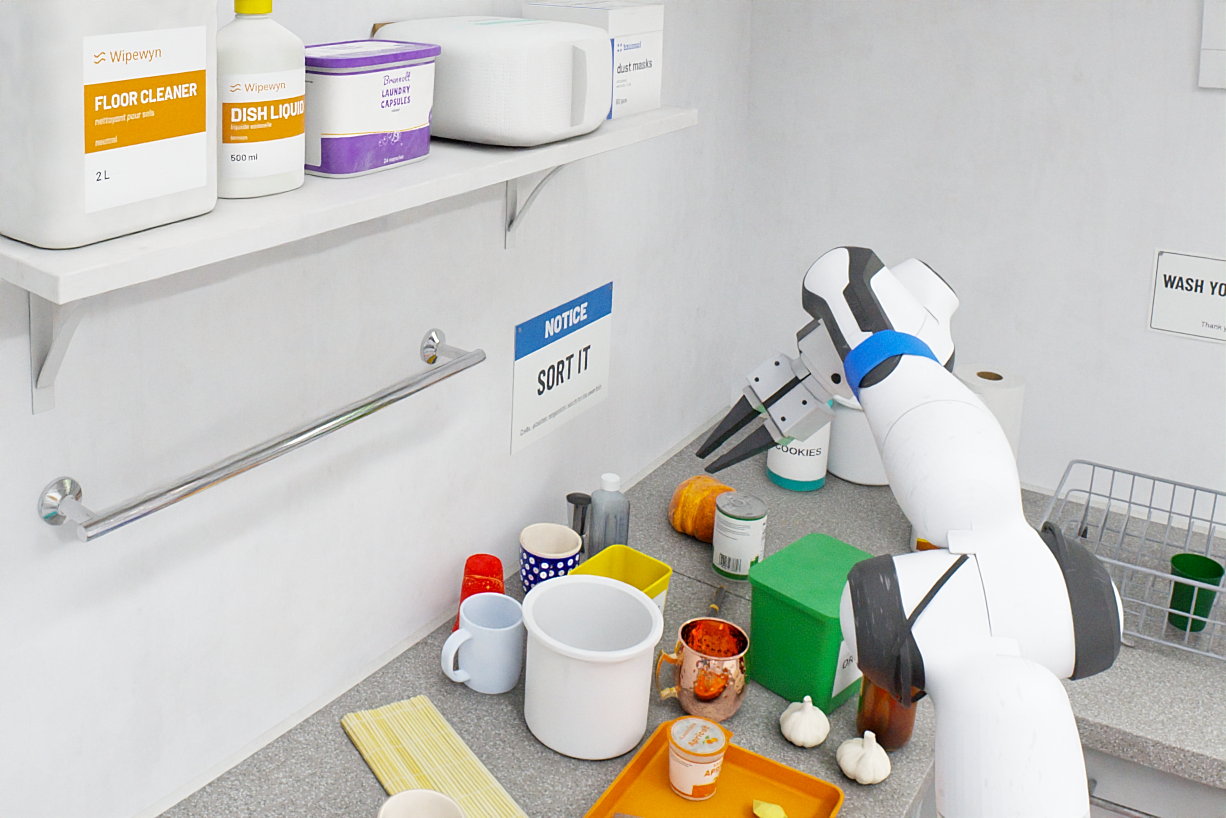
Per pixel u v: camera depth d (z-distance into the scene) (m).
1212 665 1.271
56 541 1.040
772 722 1.262
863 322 1.072
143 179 0.876
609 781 1.177
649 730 1.260
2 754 1.002
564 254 1.678
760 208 2.136
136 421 1.104
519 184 1.577
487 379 1.549
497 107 1.180
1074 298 1.749
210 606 1.189
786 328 2.106
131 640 1.111
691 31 1.947
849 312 1.106
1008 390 1.686
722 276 2.112
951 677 0.764
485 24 1.263
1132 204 1.685
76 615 1.060
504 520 1.606
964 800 0.708
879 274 1.170
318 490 1.306
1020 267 1.809
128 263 0.813
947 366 1.144
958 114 1.875
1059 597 0.781
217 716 1.205
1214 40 1.588
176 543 1.149
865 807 1.108
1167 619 1.352
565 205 1.671
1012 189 1.816
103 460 1.076
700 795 1.133
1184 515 1.528
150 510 1.025
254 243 0.904
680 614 1.496
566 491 1.732
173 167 0.900
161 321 1.121
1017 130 1.808
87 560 1.067
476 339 1.523
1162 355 1.654
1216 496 1.499
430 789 1.166
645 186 1.855
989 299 1.845
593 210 1.733
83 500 1.061
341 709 1.312
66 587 1.050
